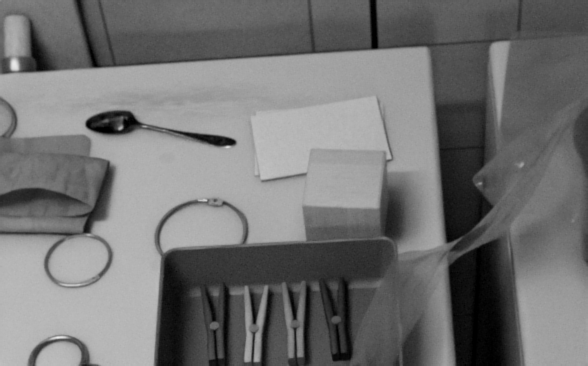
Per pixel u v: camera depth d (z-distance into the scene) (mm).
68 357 1106
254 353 1072
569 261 1107
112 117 1232
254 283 1117
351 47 1406
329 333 1089
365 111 1216
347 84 1242
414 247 1131
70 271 1155
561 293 1091
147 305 1126
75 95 1270
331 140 1201
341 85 1242
